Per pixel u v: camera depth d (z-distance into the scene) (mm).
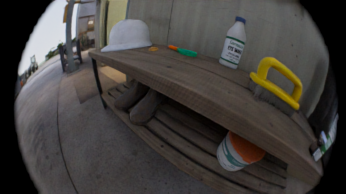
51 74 1078
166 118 490
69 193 137
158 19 430
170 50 351
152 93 467
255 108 117
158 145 372
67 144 331
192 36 397
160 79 148
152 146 364
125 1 826
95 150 385
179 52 320
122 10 916
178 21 386
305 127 104
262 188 220
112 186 282
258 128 91
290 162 65
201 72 186
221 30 312
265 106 129
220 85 152
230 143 279
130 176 344
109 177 310
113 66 224
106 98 536
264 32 207
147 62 193
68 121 448
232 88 153
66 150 302
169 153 353
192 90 126
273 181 228
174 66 190
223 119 117
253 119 97
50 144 251
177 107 566
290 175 279
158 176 371
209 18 307
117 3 758
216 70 221
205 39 373
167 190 326
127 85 679
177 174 391
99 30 877
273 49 217
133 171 366
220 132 467
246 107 114
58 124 390
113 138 471
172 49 380
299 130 91
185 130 449
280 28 144
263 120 98
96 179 277
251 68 319
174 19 389
